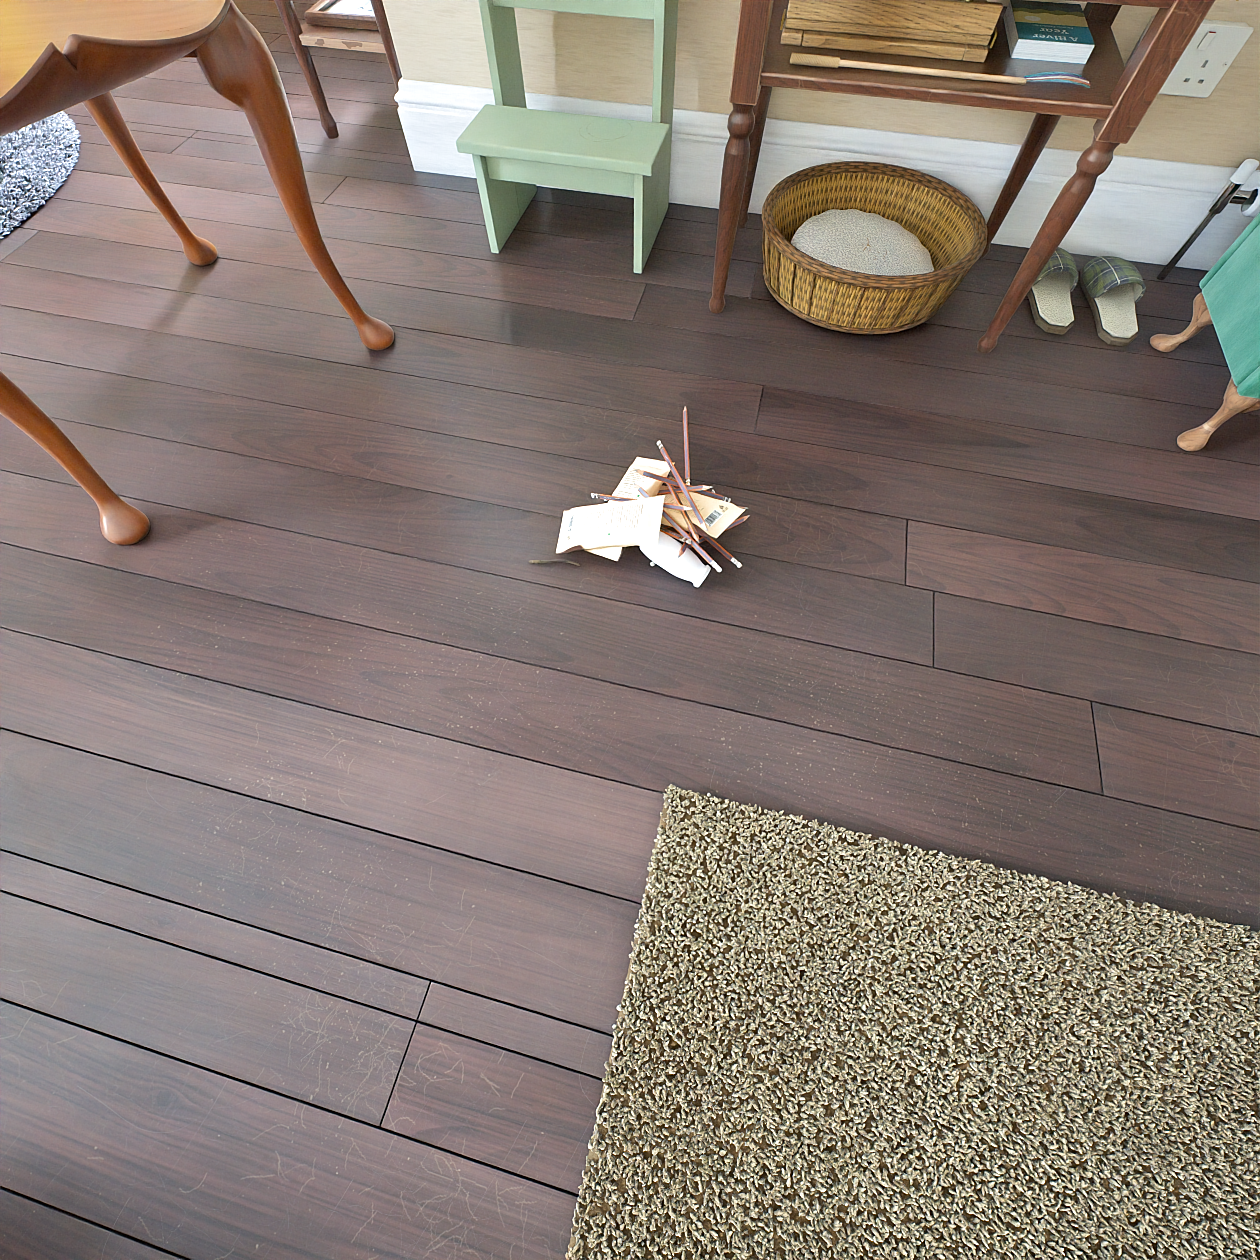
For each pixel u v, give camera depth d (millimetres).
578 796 730
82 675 812
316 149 1522
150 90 1694
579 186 1154
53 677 811
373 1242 539
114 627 848
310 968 643
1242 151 1099
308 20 1393
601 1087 592
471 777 742
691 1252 524
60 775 746
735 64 850
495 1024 618
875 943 639
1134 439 1015
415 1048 608
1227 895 673
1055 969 623
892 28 867
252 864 694
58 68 547
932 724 772
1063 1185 545
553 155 1085
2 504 959
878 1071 585
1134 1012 607
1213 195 1148
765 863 672
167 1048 609
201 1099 589
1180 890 675
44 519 944
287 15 1342
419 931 660
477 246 1306
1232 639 829
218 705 790
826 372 1101
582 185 1152
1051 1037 596
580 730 771
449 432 1032
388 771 746
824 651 824
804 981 623
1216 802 722
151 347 1146
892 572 886
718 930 645
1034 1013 605
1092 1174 549
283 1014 623
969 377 1093
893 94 842
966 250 1129
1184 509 941
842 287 1057
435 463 997
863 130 1201
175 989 634
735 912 654
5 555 910
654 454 1004
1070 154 1154
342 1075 598
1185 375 1092
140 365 1121
